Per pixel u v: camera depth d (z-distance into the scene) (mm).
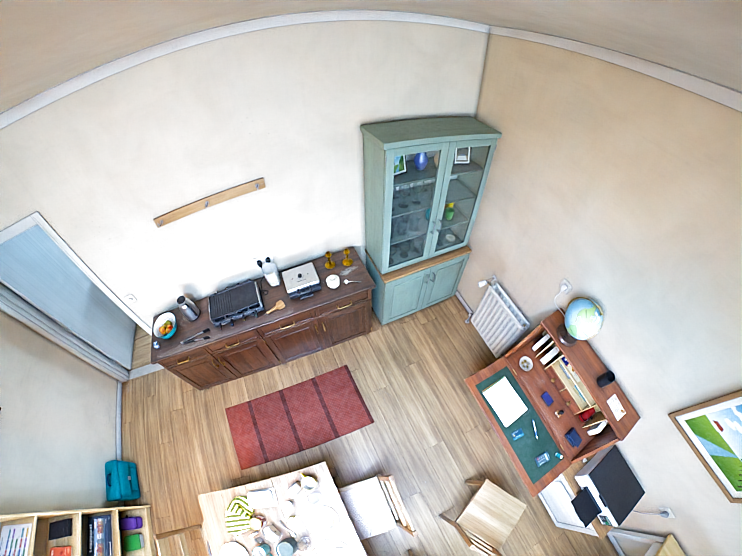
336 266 2175
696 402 732
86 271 1288
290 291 1892
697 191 616
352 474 1895
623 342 1159
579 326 1239
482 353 2564
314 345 2393
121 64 701
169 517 1486
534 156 1434
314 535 1080
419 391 2357
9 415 885
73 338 1654
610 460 1147
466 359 2534
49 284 1462
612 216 1066
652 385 980
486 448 1968
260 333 1935
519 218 1777
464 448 1991
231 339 1854
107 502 1324
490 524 1249
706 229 620
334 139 1545
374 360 2567
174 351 1683
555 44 913
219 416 2165
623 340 1157
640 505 1013
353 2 700
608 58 723
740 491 491
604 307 1262
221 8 455
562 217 1406
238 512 1099
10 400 927
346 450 2030
